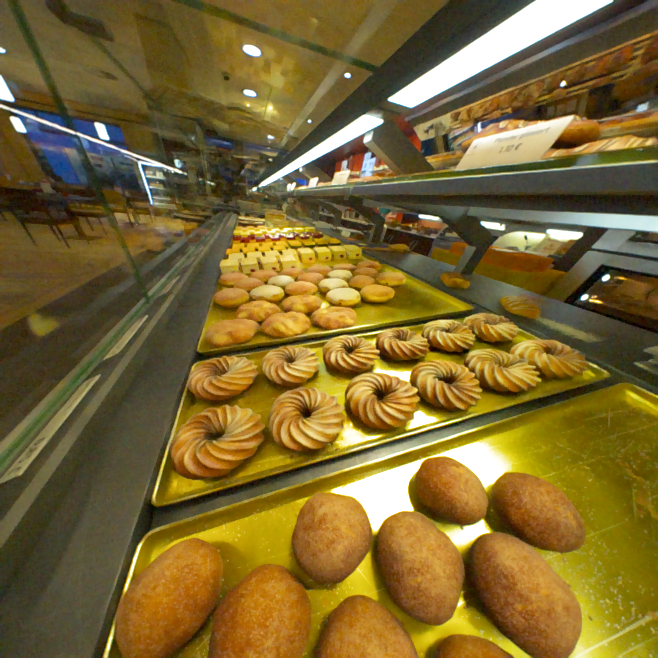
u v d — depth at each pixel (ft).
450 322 1.416
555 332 1.557
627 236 4.242
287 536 0.632
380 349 1.271
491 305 1.930
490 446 0.847
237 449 0.736
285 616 0.435
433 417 0.960
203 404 1.037
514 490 0.615
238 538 0.630
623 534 0.626
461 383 0.995
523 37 0.670
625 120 5.113
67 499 0.624
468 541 0.618
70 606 0.471
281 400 0.927
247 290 2.070
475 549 0.545
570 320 1.824
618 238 4.347
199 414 0.862
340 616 0.449
